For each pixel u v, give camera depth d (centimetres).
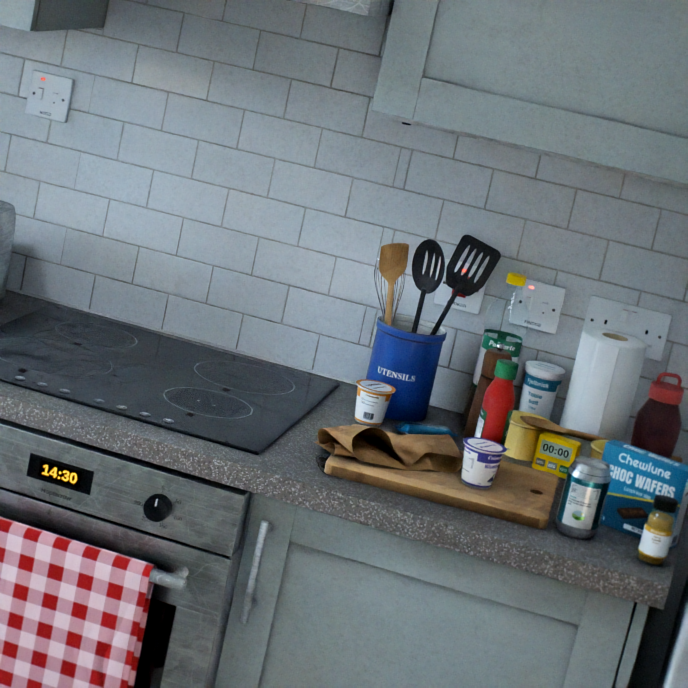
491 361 305.2
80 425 279.6
